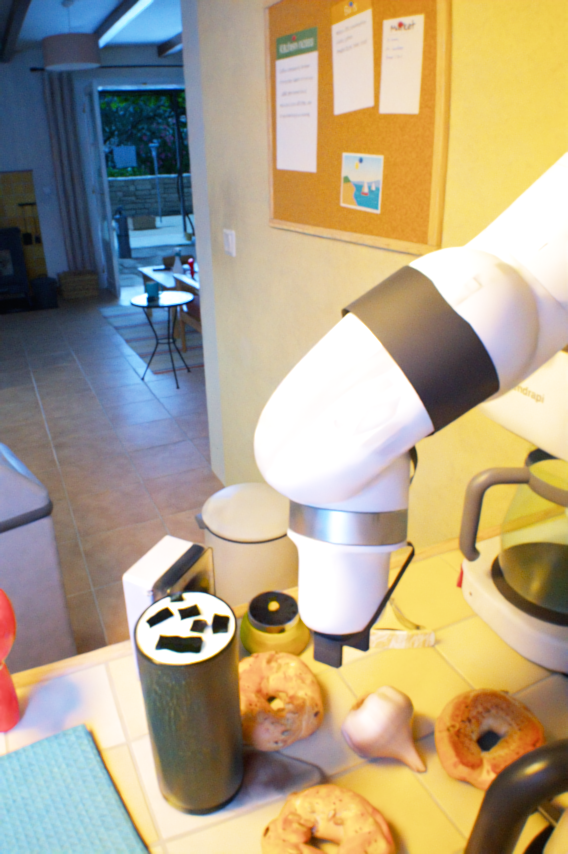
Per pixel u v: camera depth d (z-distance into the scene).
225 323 2.216
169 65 6.570
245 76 1.703
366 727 0.470
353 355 0.316
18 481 1.387
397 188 1.154
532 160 0.872
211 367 2.619
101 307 6.247
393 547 0.376
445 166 1.035
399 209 1.159
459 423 1.125
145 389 3.963
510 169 0.914
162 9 4.850
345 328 0.324
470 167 0.990
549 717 0.513
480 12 0.894
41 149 6.488
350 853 0.390
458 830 0.425
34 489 1.417
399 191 1.150
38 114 6.365
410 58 1.050
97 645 1.883
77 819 0.437
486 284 0.291
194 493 2.701
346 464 0.322
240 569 1.669
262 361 1.950
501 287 0.292
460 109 0.984
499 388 0.310
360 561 0.376
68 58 4.306
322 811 0.425
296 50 1.400
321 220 1.433
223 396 2.389
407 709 0.480
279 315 1.769
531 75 0.838
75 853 0.410
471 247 0.341
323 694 0.556
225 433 2.450
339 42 1.237
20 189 6.526
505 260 0.322
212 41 1.874
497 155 0.932
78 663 0.602
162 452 3.095
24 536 1.430
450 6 0.943
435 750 0.494
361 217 1.280
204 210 2.347
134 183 15.557
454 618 0.639
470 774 0.446
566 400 0.474
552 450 0.497
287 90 1.473
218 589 1.743
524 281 0.312
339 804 0.424
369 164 1.221
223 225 2.062
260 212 1.769
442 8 0.943
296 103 1.445
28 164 6.488
